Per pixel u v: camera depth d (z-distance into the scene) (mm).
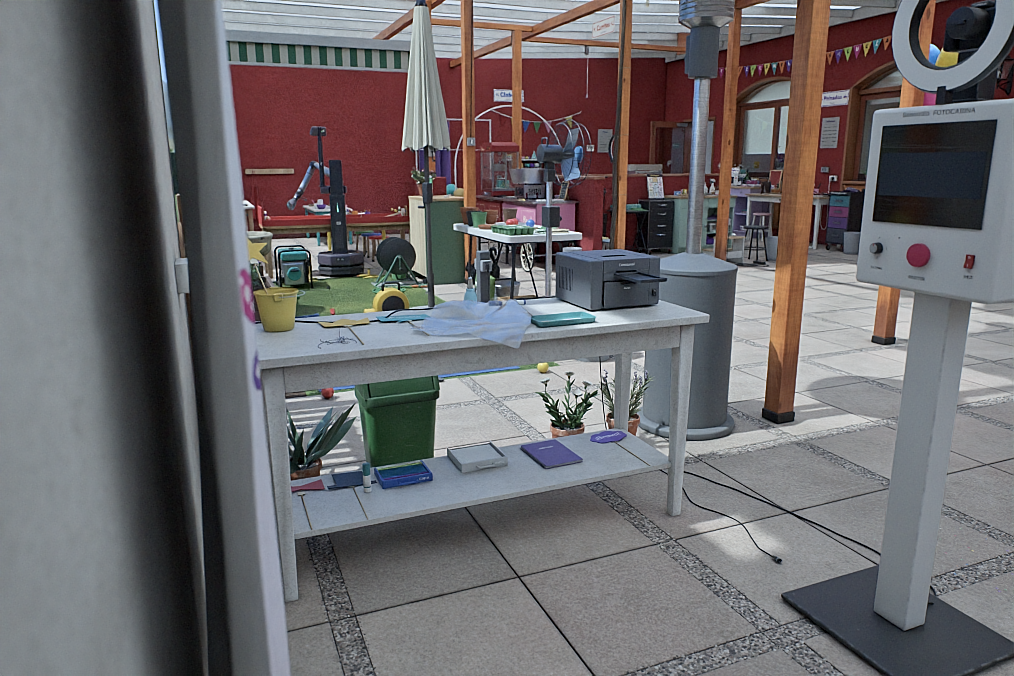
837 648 1860
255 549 653
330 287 7395
